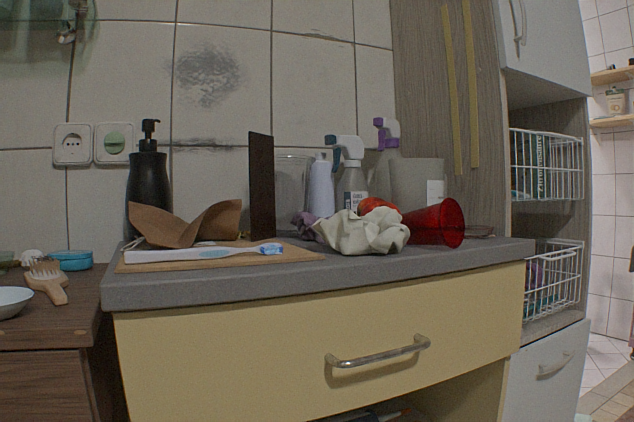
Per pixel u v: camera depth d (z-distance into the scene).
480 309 0.556
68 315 0.356
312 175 0.808
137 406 0.359
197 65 0.750
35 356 0.308
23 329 0.303
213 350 0.395
